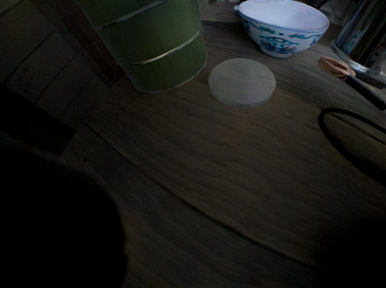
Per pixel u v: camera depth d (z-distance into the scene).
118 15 0.085
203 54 0.171
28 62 0.415
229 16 0.251
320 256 0.082
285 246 0.093
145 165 0.142
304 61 0.166
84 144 0.170
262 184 0.117
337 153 0.113
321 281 0.072
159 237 0.111
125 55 0.125
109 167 0.148
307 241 0.090
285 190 0.111
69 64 0.610
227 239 0.103
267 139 0.132
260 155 0.127
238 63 0.168
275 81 0.148
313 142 0.122
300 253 0.087
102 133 0.172
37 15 0.353
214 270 0.094
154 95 0.180
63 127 0.703
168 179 0.133
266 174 0.120
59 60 0.549
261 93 0.144
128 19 0.090
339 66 0.144
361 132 0.114
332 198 0.099
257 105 0.146
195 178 0.129
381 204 0.082
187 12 0.111
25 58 0.396
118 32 0.100
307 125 0.130
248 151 0.131
